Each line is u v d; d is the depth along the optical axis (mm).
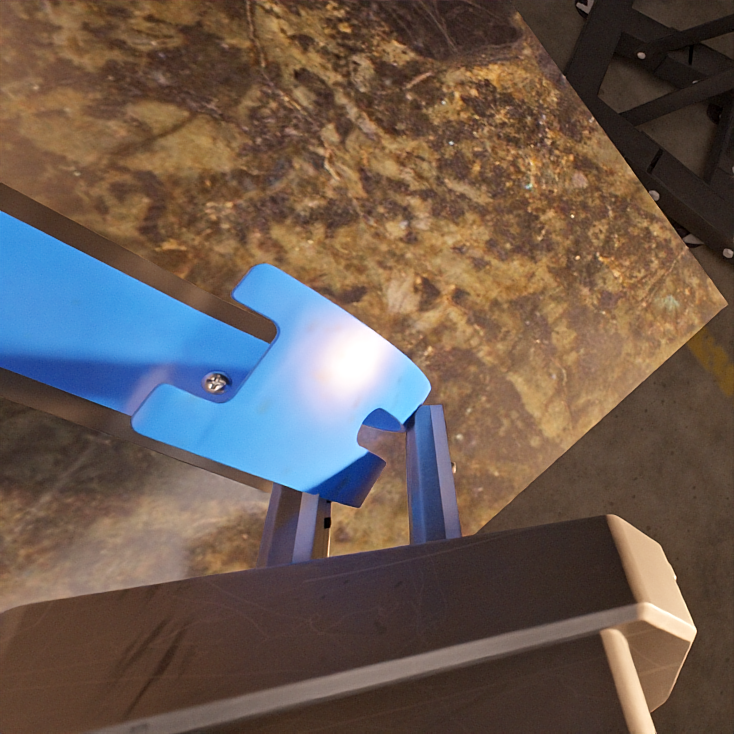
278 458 118
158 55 212
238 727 83
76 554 180
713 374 1211
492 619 103
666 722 1034
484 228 263
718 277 1260
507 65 282
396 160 248
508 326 261
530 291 269
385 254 240
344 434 132
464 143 264
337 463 132
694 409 1173
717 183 1121
